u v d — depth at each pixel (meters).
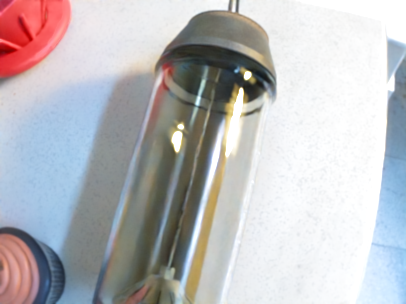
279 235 0.238
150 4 0.318
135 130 0.276
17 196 0.270
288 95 0.271
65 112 0.290
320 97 0.268
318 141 0.257
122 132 0.277
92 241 0.251
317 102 0.267
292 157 0.255
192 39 0.206
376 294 1.008
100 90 0.293
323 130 0.259
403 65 1.259
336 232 0.234
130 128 0.277
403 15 0.318
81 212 0.260
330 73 0.273
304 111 0.265
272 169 0.254
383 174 1.135
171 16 0.310
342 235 0.233
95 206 0.260
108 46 0.307
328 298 0.220
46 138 0.284
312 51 0.282
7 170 0.279
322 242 0.233
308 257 0.231
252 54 0.205
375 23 0.285
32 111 0.295
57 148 0.280
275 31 0.292
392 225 1.075
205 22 0.215
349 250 0.228
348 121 0.259
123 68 0.297
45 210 0.263
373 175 0.243
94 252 0.249
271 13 0.299
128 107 0.284
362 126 0.256
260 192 0.250
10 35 0.261
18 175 0.276
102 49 0.307
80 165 0.272
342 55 0.278
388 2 0.326
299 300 0.222
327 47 0.282
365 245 0.229
